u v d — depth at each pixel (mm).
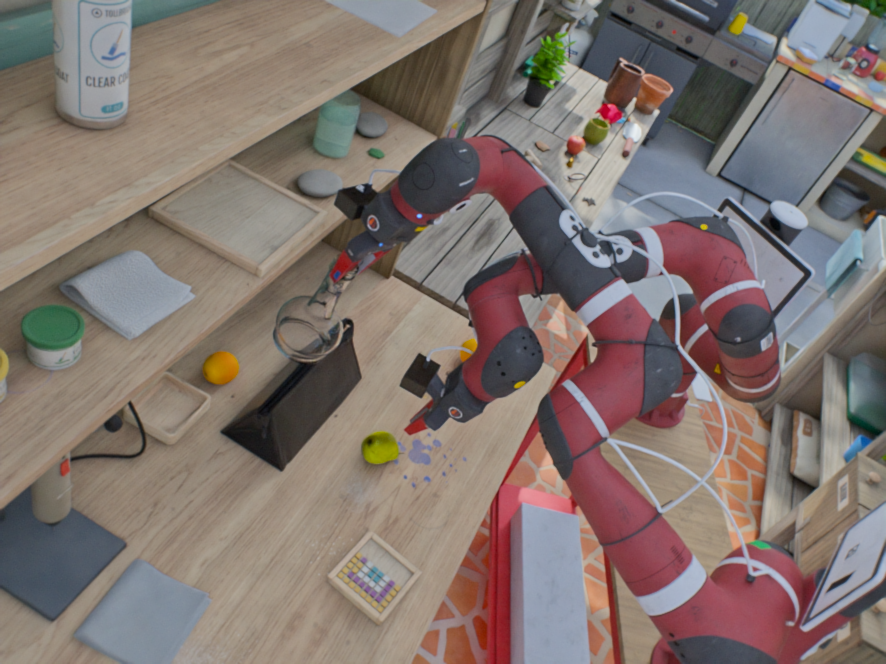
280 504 1336
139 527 1222
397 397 1605
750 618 1060
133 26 913
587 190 2587
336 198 1193
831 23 4622
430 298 1873
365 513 1380
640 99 3226
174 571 1191
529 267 1209
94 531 1180
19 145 700
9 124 716
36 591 1092
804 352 3273
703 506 1726
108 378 907
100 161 722
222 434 1397
